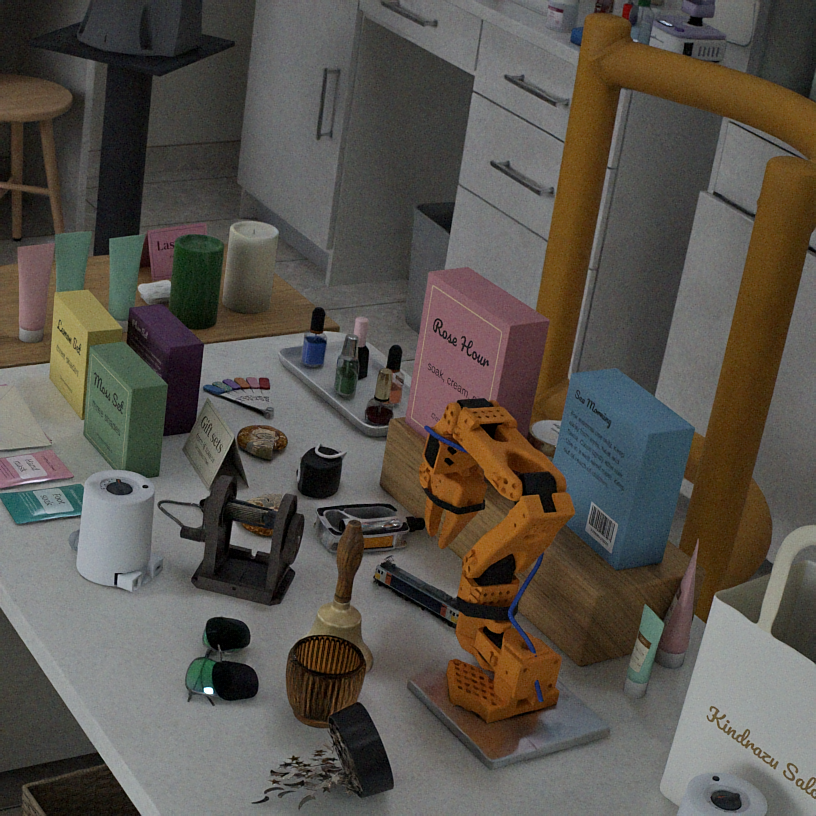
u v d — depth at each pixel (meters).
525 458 1.728
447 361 2.029
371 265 4.664
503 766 1.715
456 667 1.803
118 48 3.843
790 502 3.374
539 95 3.631
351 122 4.426
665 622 1.868
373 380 2.420
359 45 4.331
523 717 1.766
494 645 1.767
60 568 1.958
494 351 1.950
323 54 4.450
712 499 2.607
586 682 1.848
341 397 2.367
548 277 3.205
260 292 2.594
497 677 1.760
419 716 1.775
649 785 1.704
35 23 4.748
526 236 3.813
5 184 4.477
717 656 1.599
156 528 2.047
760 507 2.954
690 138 3.573
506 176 3.844
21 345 2.454
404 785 1.679
